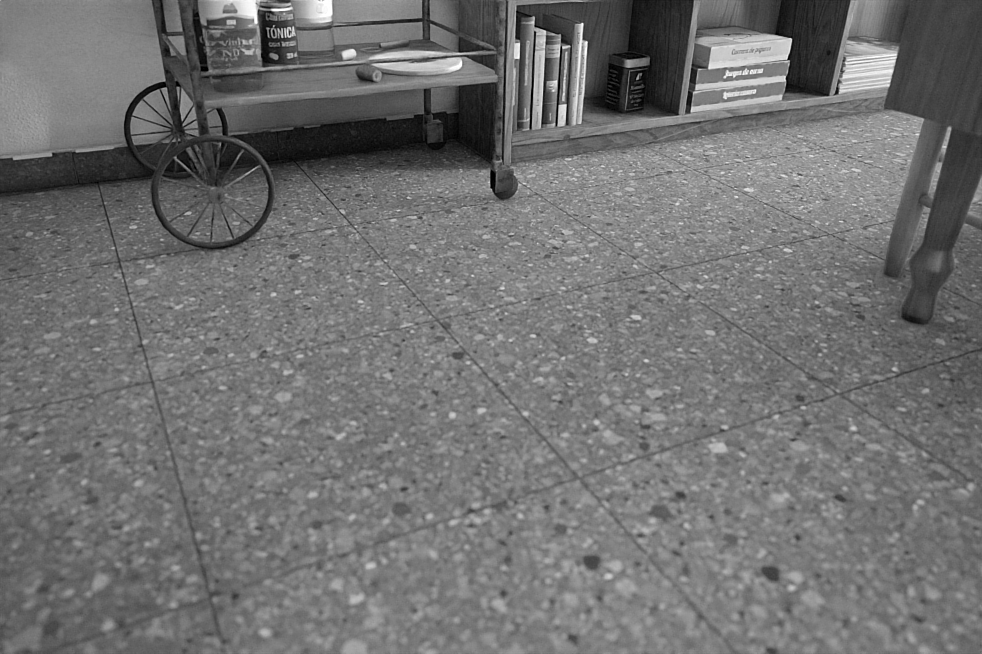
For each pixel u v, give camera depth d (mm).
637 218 1618
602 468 953
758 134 2131
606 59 2117
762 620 769
